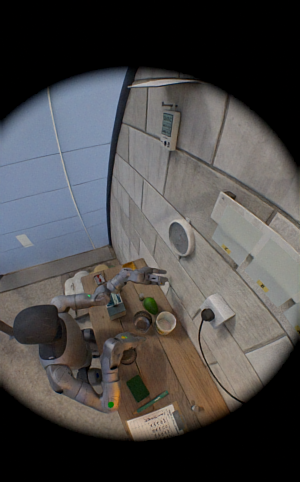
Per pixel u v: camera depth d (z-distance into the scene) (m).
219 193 0.404
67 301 0.653
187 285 0.687
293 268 0.252
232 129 0.308
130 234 1.294
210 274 0.528
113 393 0.489
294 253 0.246
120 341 0.597
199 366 0.703
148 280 0.744
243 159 0.313
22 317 0.416
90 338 0.954
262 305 0.367
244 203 0.346
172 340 0.785
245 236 0.337
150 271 0.755
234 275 0.431
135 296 0.941
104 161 1.196
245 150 0.301
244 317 0.430
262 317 0.371
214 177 0.403
